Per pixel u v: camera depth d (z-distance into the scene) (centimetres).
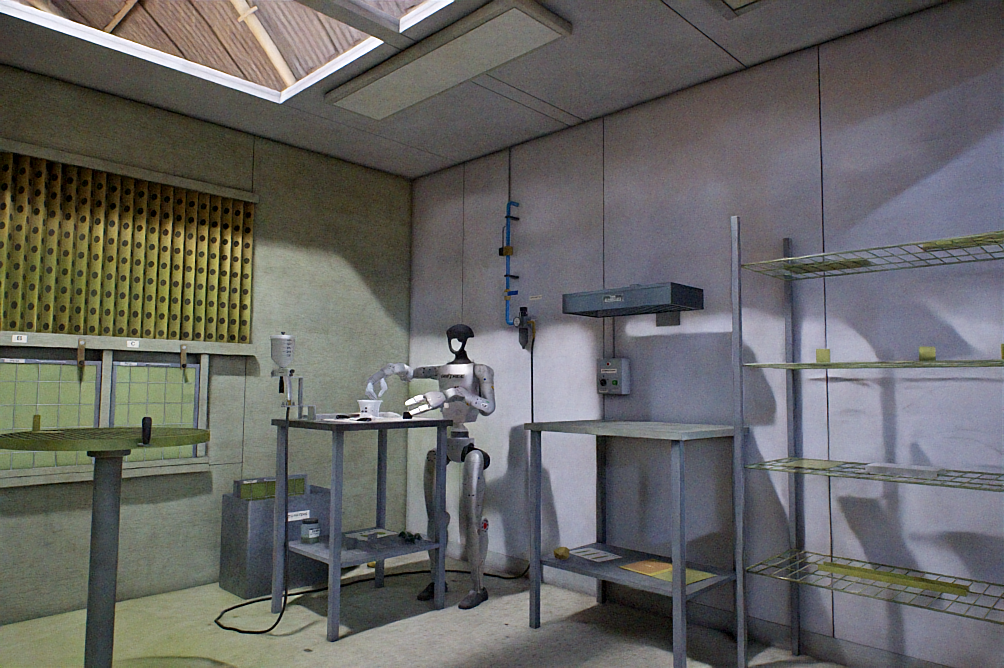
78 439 186.8
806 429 263.1
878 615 242.0
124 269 320.8
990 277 224.6
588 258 342.8
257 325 367.4
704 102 302.2
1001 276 222.6
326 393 395.9
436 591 307.7
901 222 244.2
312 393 389.4
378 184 429.3
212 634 273.9
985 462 222.7
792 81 275.0
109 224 318.6
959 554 226.2
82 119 311.3
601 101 324.6
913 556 235.4
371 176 425.7
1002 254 222.7
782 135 276.6
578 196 349.7
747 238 284.5
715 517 287.2
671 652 259.5
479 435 390.7
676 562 239.5
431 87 299.7
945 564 228.8
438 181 430.5
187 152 344.7
